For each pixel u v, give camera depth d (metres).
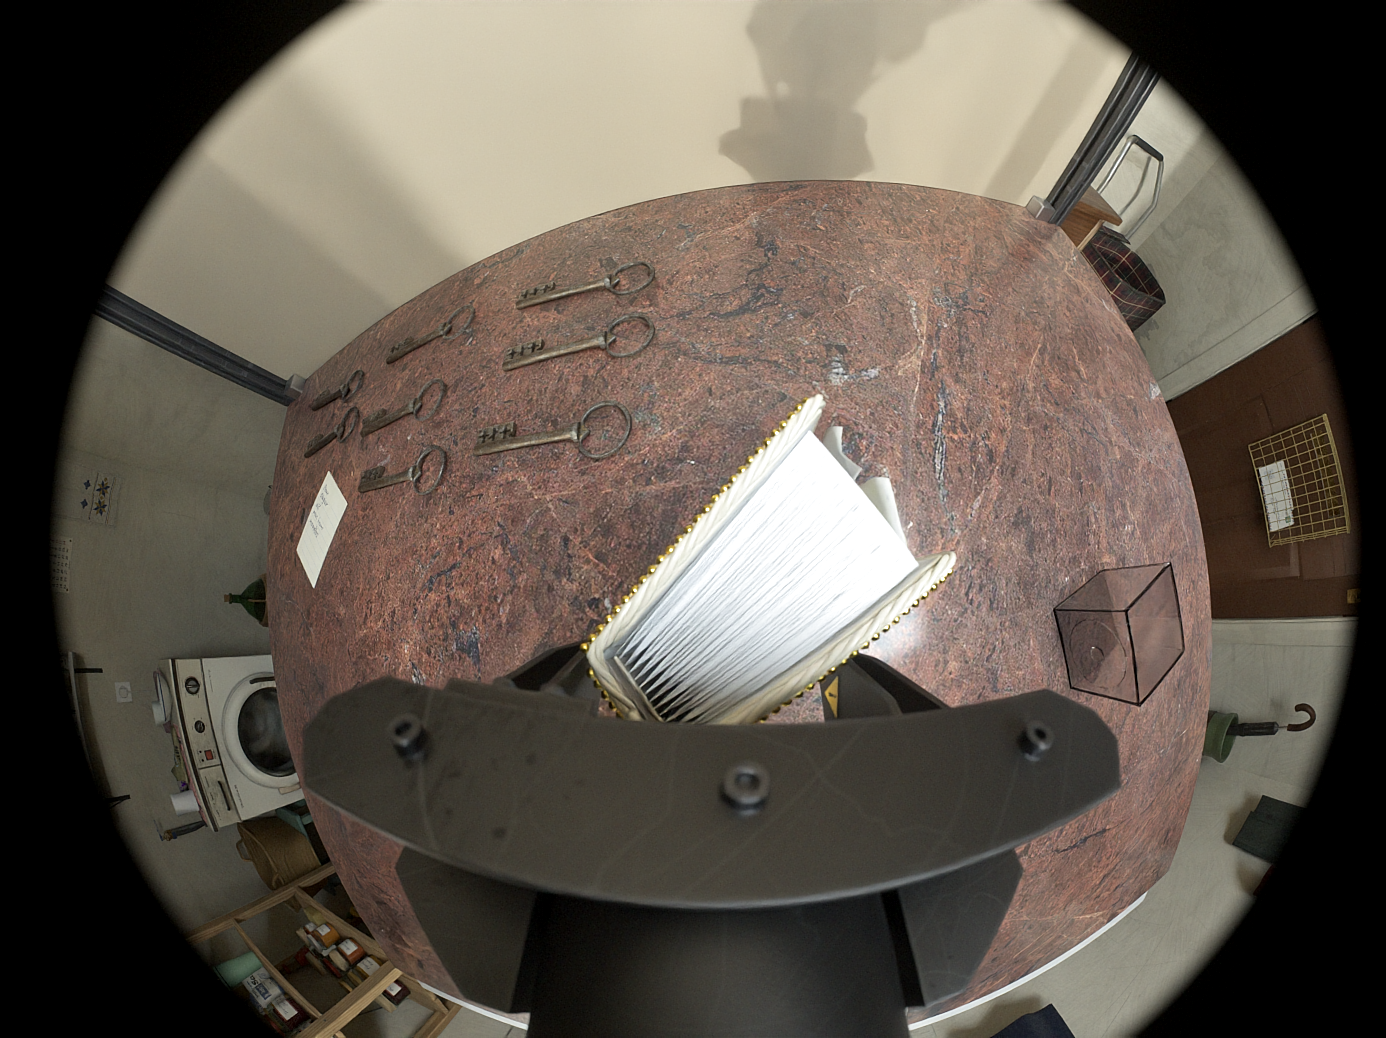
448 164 0.180
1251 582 0.354
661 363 0.267
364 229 0.198
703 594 0.098
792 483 0.098
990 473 0.231
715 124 0.212
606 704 0.239
